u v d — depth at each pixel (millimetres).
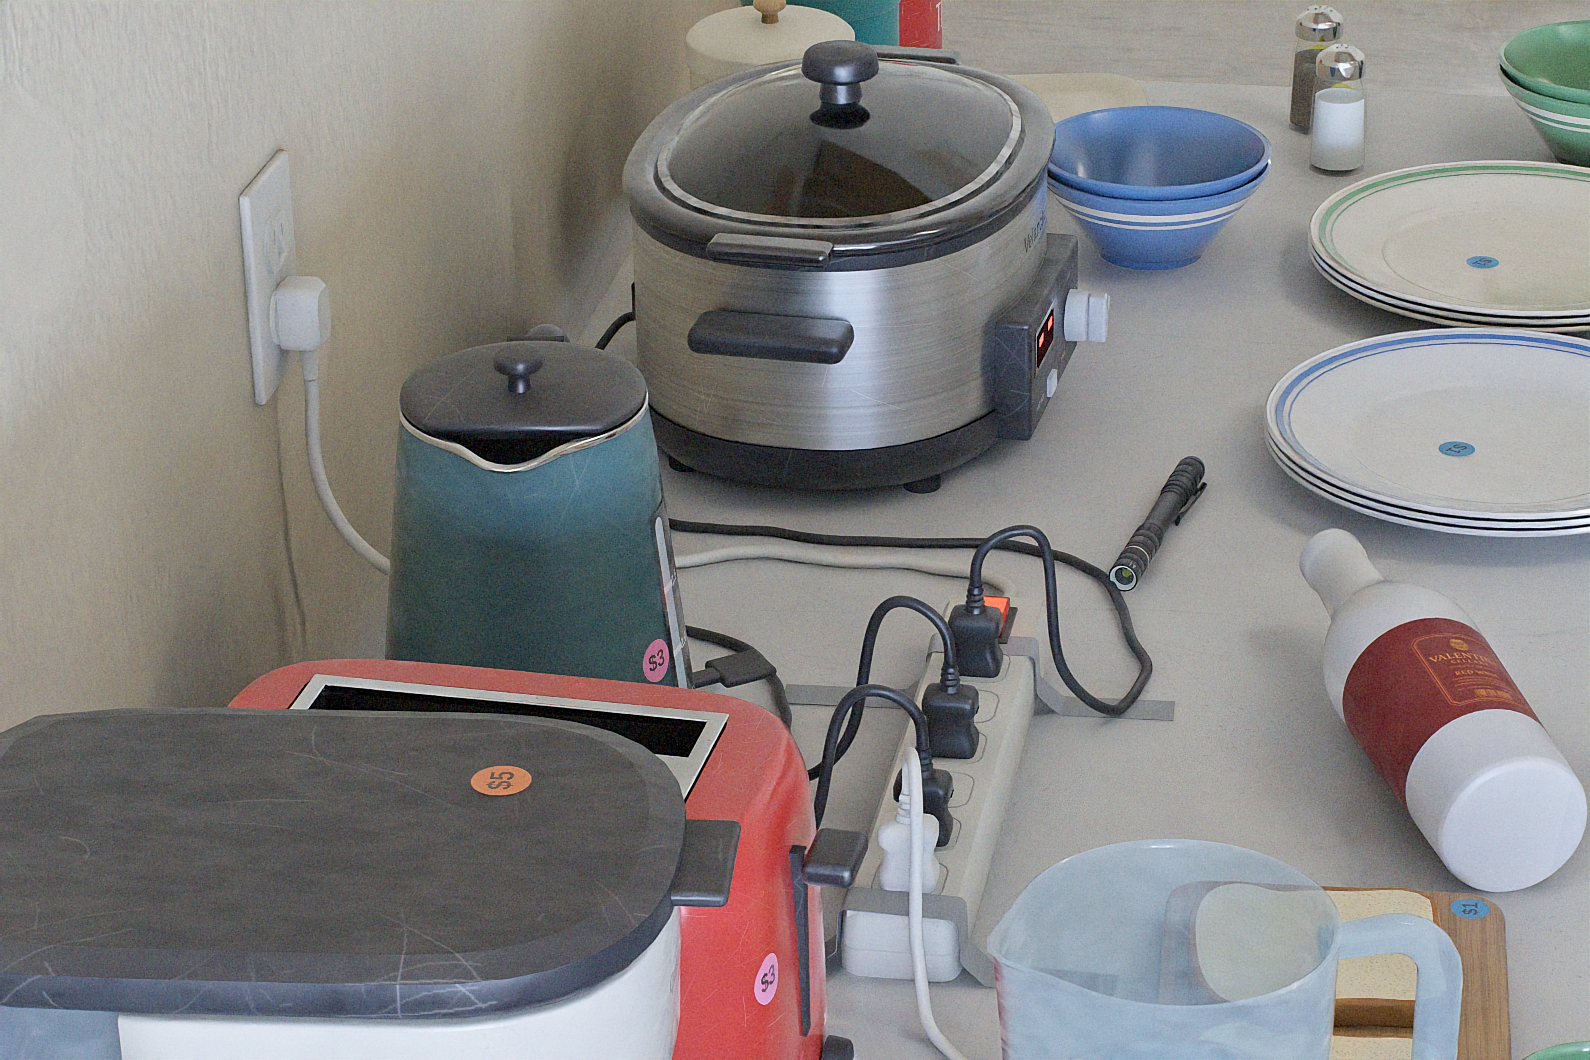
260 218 2086
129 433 1927
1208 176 2703
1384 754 1989
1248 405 2466
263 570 2148
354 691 1751
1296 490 2357
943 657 2105
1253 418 2449
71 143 1827
